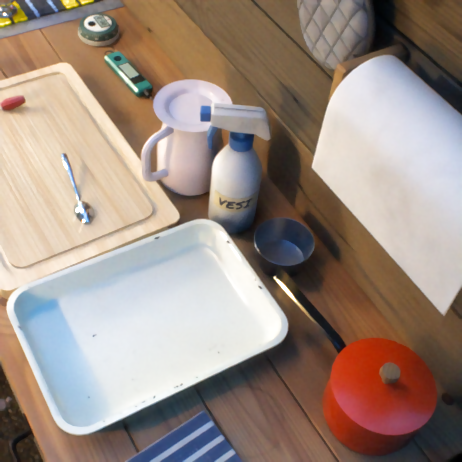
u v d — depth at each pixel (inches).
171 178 42.85
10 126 45.36
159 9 50.49
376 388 32.72
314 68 36.27
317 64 36.18
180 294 39.10
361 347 34.29
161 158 42.42
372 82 26.96
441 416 35.75
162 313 38.25
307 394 35.98
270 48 39.30
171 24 49.63
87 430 32.33
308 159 40.08
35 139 44.79
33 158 43.75
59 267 38.75
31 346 35.40
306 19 32.41
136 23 54.68
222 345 37.28
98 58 51.68
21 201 41.51
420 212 25.58
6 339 36.72
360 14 29.25
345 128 27.78
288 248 41.73
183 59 50.02
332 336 34.82
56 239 39.94
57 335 36.94
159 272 39.93
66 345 36.62
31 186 42.29
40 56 51.34
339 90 27.67
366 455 34.17
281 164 43.07
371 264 38.33
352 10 29.40
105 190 42.52
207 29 45.11
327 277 40.70
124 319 37.84
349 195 29.22
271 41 38.94
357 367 33.39
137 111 48.39
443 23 27.49
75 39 52.89
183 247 40.96
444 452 34.55
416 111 25.87
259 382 36.21
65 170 43.31
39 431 33.76
